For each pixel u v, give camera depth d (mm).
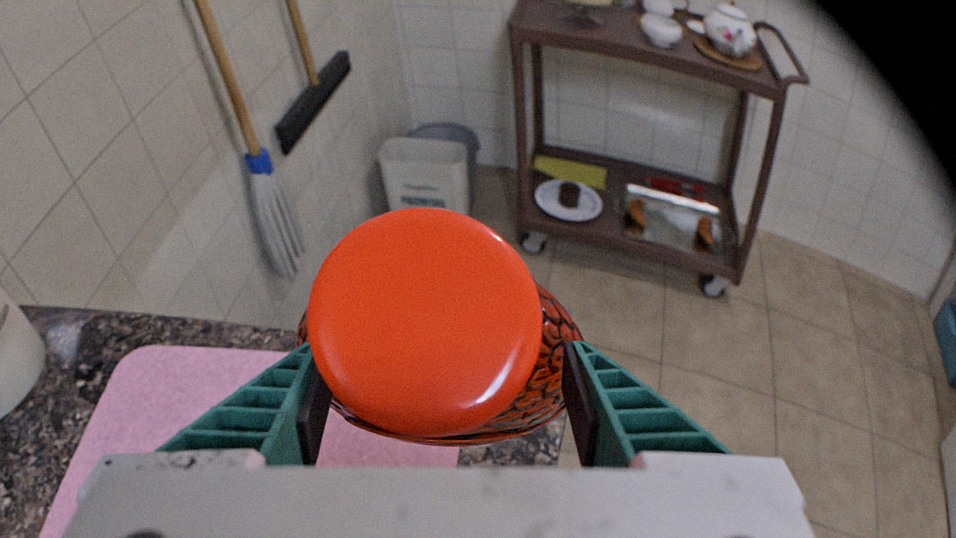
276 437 114
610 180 1611
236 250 1159
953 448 1067
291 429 124
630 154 1618
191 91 885
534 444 449
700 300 1520
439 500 73
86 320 608
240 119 983
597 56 1358
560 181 1617
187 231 1007
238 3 891
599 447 116
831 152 1180
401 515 72
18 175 657
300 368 137
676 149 1513
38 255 736
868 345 1339
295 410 127
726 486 68
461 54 1547
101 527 78
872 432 1241
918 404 1225
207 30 815
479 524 70
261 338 543
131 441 522
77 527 78
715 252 1424
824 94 1031
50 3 569
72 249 788
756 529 62
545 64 1464
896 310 1357
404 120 1781
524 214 1549
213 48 848
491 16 1382
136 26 717
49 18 581
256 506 77
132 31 715
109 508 80
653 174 1595
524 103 1239
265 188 1104
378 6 1384
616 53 1001
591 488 71
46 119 658
